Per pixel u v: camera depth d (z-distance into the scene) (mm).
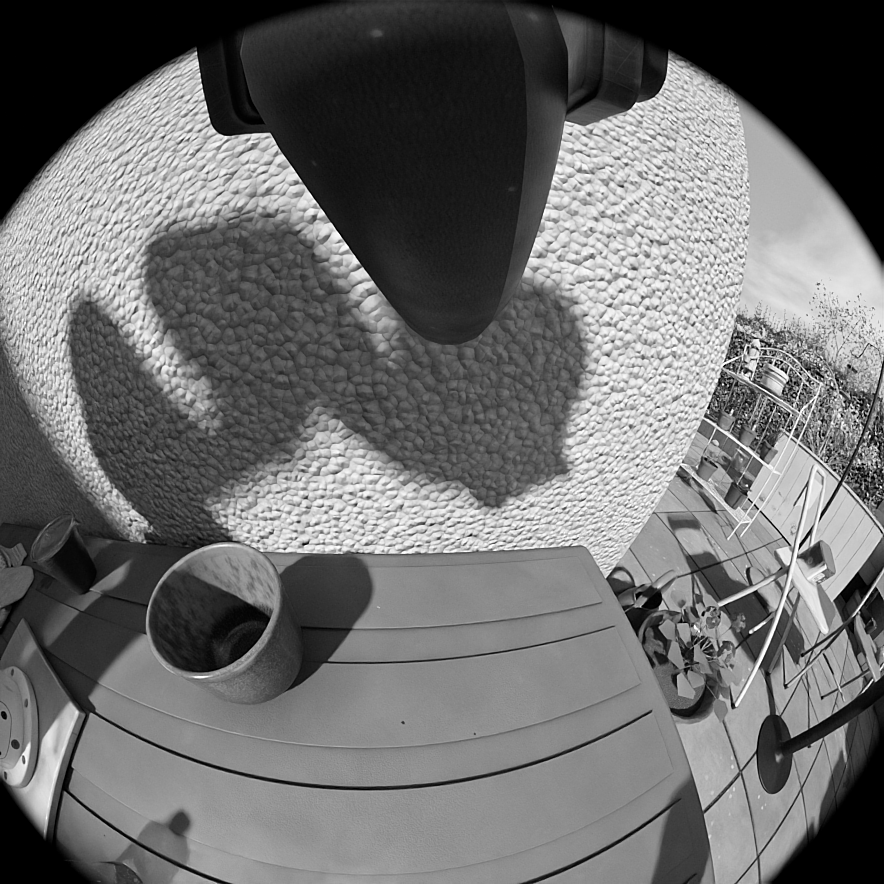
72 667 85
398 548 307
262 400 187
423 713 152
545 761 125
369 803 101
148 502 221
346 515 269
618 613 224
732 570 1022
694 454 2515
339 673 167
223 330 146
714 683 377
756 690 468
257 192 88
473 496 273
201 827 54
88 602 139
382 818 94
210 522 252
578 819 87
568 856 67
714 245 105
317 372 182
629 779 103
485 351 187
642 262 136
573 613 224
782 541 1320
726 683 281
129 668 116
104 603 148
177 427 182
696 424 243
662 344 183
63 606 117
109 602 151
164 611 109
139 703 102
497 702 160
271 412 194
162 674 126
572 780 111
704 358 189
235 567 152
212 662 137
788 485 1310
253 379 175
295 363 175
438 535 301
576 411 225
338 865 63
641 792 91
